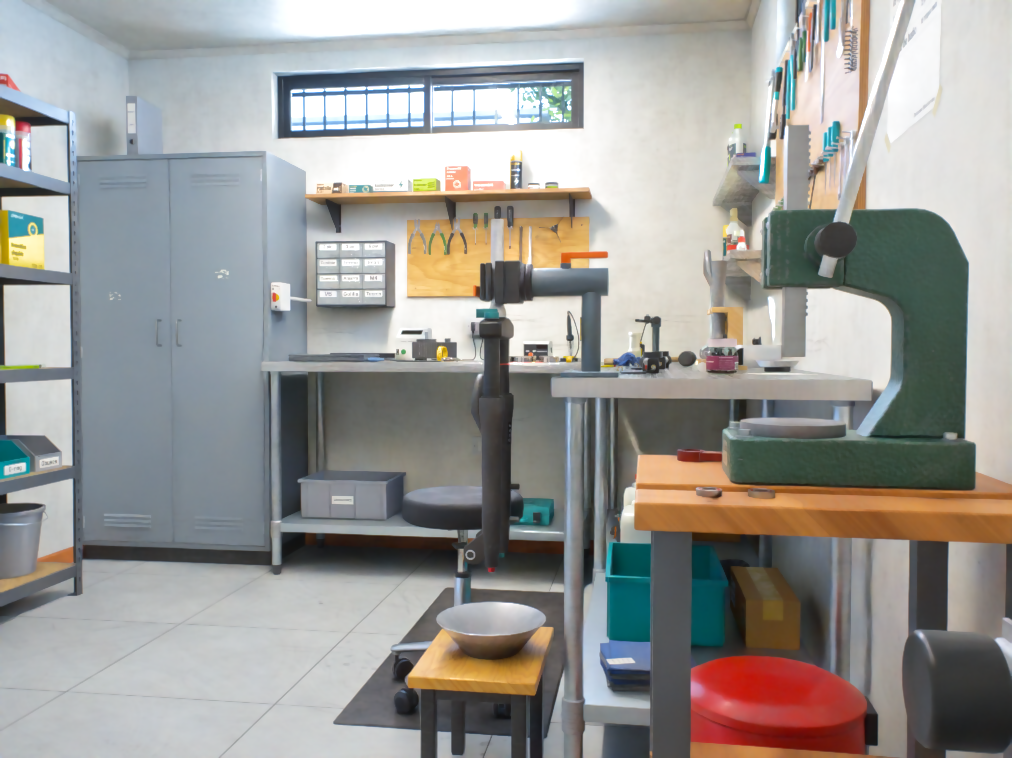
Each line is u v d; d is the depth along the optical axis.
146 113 4.022
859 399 1.722
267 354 3.860
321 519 3.834
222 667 2.683
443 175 4.045
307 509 3.850
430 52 4.178
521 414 4.170
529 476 4.175
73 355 3.420
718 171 3.997
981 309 1.209
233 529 3.910
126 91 4.396
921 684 0.419
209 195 3.878
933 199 1.415
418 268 4.204
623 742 2.179
